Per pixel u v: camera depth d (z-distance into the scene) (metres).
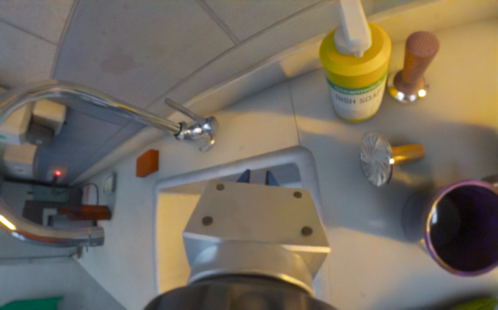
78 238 0.163
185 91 0.354
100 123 0.430
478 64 0.147
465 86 0.158
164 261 0.455
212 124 0.327
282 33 0.236
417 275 0.163
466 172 0.151
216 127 0.336
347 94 0.176
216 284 0.053
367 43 0.096
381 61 0.129
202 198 0.109
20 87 0.129
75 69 0.243
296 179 0.443
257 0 0.186
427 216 0.113
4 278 0.975
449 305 0.132
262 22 0.218
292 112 0.302
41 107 0.277
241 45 0.255
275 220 0.095
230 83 0.317
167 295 0.057
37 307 1.091
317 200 0.253
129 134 0.517
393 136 0.209
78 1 0.145
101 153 0.649
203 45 0.249
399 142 0.204
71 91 0.180
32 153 0.355
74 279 1.543
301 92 0.298
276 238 0.084
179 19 0.202
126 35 0.210
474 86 0.151
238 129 0.362
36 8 0.131
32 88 0.140
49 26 0.159
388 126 0.215
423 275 0.159
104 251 0.682
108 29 0.193
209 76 0.319
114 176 0.693
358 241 0.213
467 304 0.113
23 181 1.058
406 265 0.173
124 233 0.578
